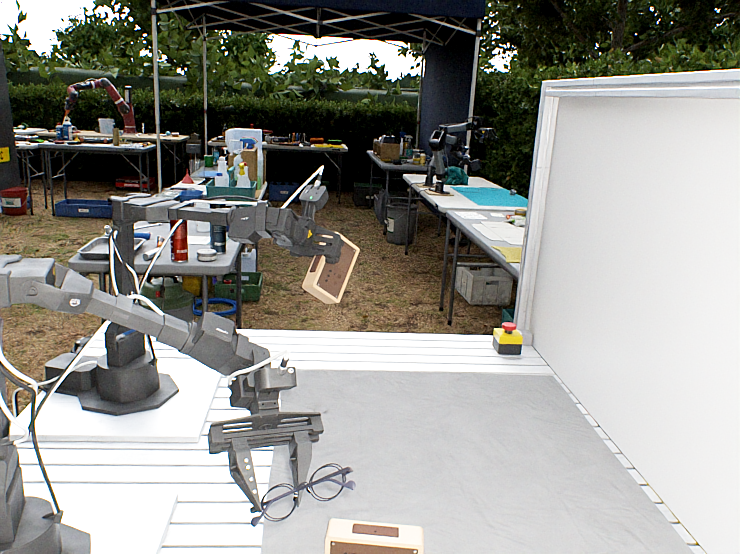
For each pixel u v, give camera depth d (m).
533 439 1.367
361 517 1.071
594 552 1.028
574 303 1.604
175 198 3.717
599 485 1.213
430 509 1.113
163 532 0.999
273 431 0.847
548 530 1.075
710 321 1.051
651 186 1.251
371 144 9.570
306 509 1.094
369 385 1.579
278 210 1.207
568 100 1.685
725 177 1.024
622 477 1.243
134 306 0.863
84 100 8.992
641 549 1.041
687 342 1.114
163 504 1.065
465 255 4.341
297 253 1.311
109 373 1.366
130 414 1.349
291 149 8.316
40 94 8.938
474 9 5.940
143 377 1.389
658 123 1.232
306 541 1.016
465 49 6.625
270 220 1.206
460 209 4.170
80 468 1.176
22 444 1.243
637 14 22.280
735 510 0.975
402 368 1.692
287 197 8.554
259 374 0.797
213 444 0.816
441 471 1.229
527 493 1.175
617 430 1.358
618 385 1.360
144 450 1.246
